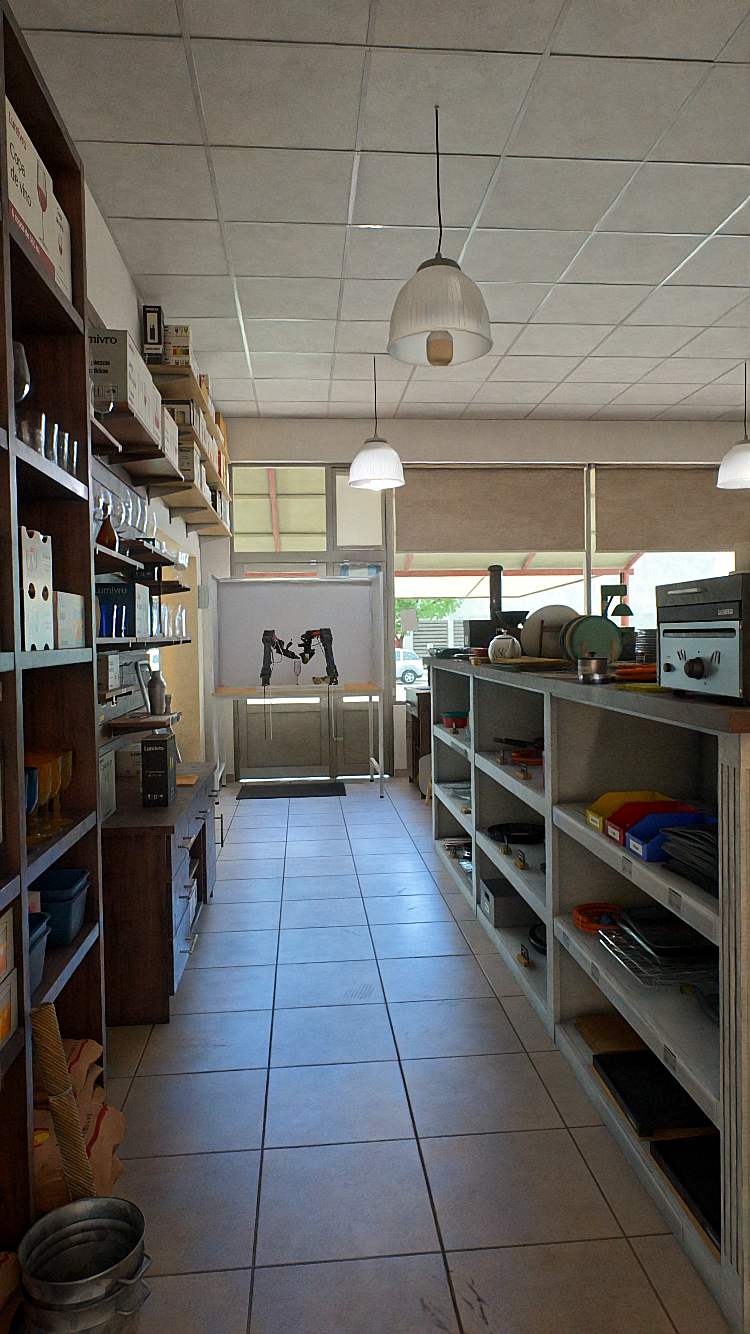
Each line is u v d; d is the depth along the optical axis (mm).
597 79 2955
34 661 1677
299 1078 2467
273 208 3806
